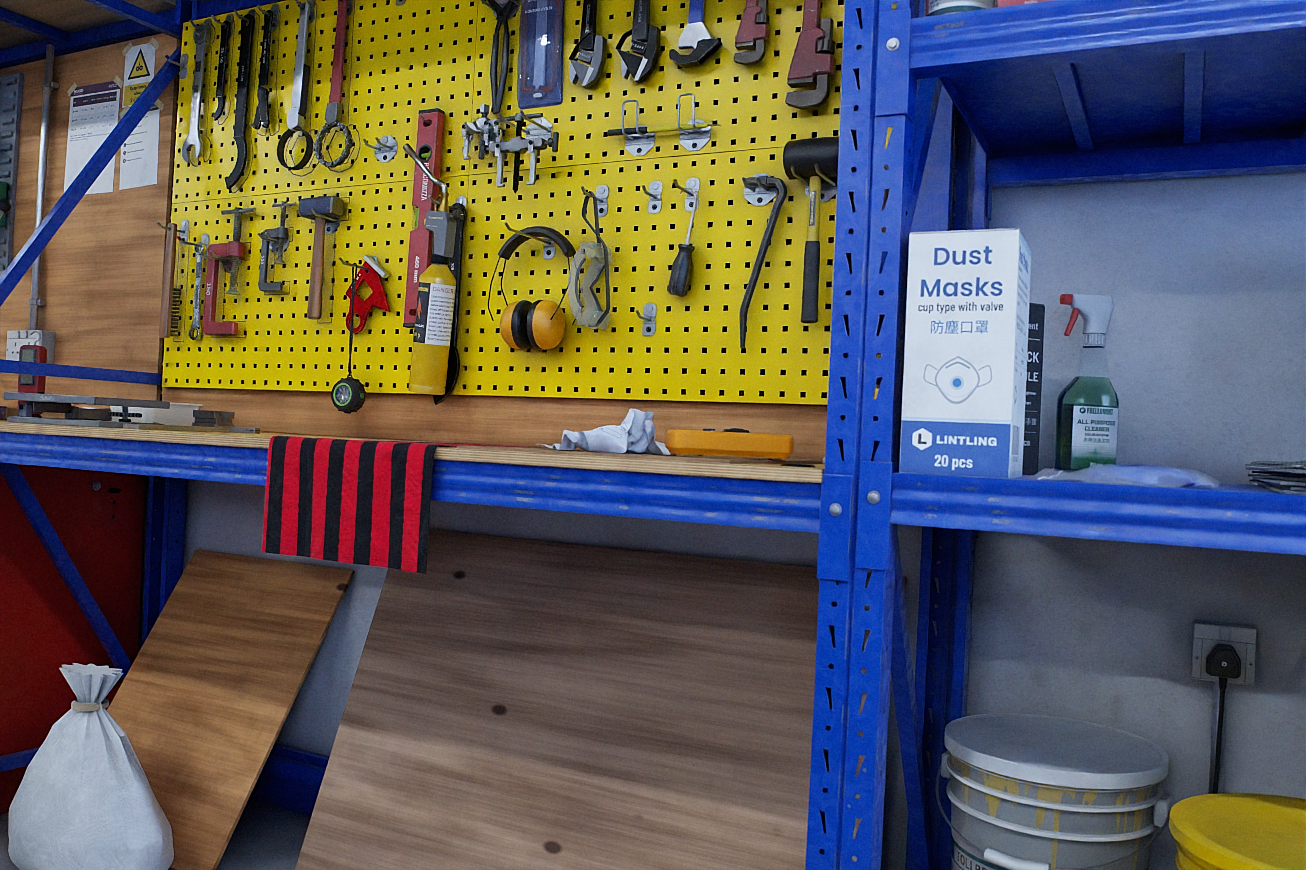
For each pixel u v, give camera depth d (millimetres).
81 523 2490
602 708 1955
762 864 1723
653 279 1963
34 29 2765
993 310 1191
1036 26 1169
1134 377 1679
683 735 1870
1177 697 1638
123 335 2672
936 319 1218
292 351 2400
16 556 2349
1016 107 1525
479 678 2089
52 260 2817
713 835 1775
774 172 1860
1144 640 1662
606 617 2031
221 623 2452
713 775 1818
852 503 1250
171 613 2533
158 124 2634
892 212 1238
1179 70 1344
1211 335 1630
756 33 1847
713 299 1907
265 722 2234
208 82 2529
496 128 2083
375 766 2102
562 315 2007
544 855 1881
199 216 2528
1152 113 1517
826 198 1814
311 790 2448
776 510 1293
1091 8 1144
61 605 2451
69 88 2807
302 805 2460
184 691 2371
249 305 2441
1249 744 1590
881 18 1246
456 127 2182
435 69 2212
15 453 1997
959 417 1204
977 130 1622
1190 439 1640
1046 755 1459
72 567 2398
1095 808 1377
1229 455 1615
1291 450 1576
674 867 1779
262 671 2320
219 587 2525
